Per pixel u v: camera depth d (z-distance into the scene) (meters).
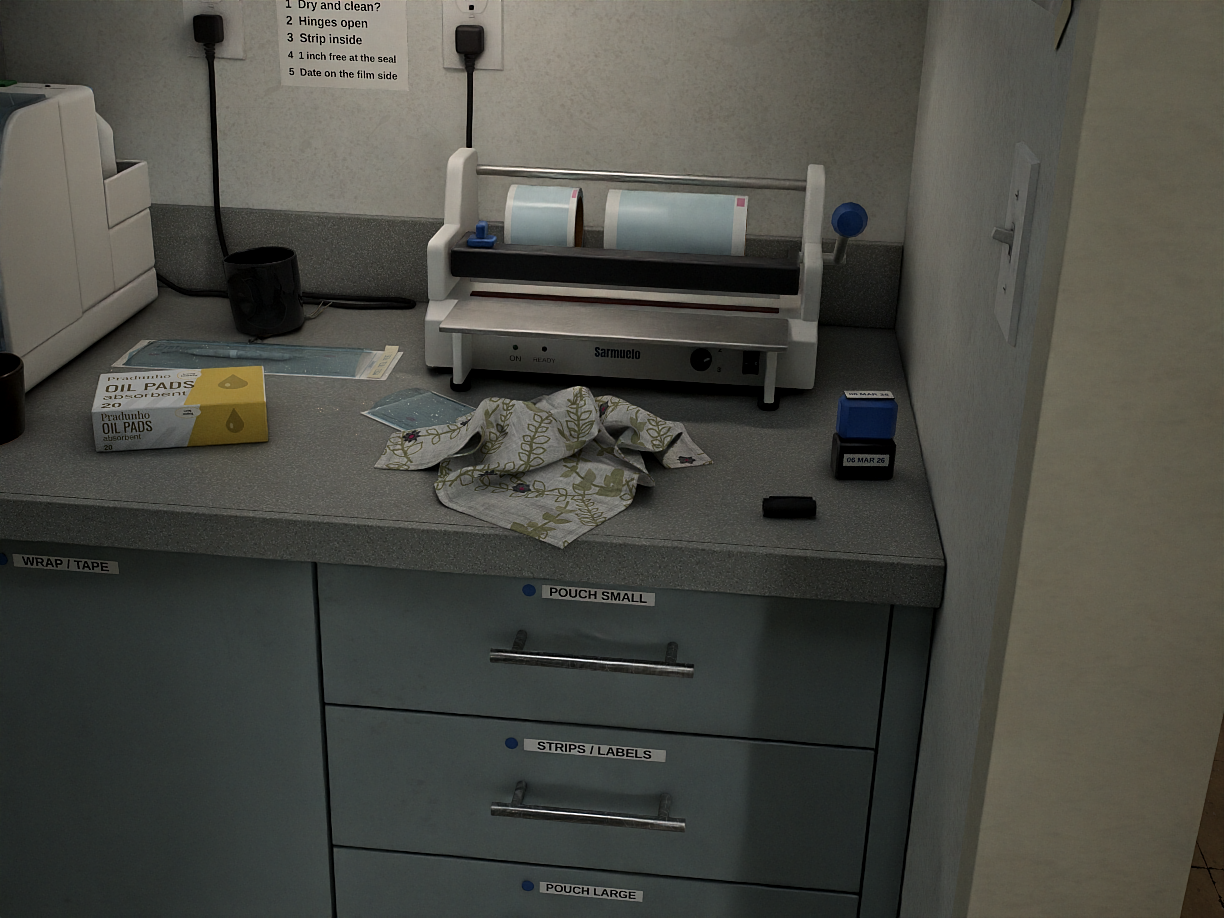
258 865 1.384
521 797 1.296
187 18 1.691
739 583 1.187
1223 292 0.792
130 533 1.230
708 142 1.686
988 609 0.959
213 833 1.376
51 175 1.450
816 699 1.252
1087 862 0.936
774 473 1.323
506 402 1.332
